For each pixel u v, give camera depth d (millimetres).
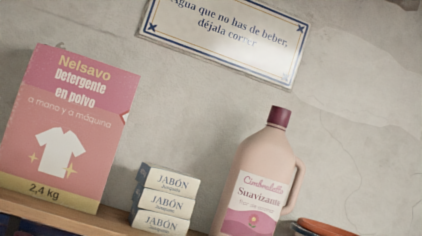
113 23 1067
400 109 1239
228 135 1136
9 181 903
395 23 1228
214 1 1103
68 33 1046
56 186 924
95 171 940
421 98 1253
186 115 1112
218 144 1132
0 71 1016
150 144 1096
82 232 852
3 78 1018
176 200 966
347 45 1196
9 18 1016
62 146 925
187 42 1093
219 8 1107
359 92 1209
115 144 947
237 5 1116
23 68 1027
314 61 1177
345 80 1198
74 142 930
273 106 1031
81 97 930
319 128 1189
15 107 901
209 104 1123
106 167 944
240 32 1120
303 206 1187
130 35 1076
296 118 1174
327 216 1204
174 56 1101
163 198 958
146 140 1093
